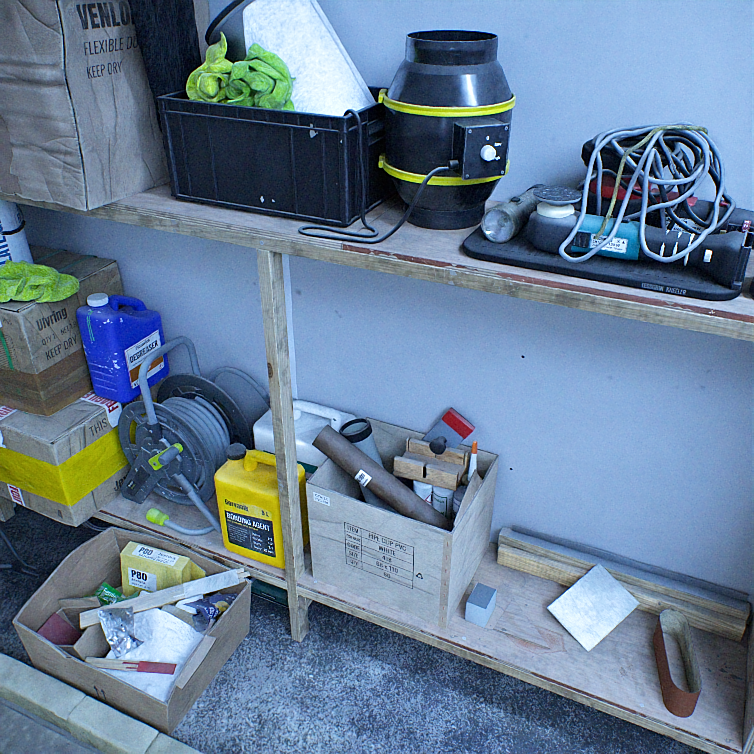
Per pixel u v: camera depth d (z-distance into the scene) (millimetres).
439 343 1636
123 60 1327
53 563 2074
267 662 1795
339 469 1738
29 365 1749
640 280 1069
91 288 1857
